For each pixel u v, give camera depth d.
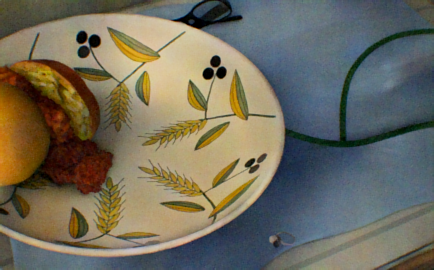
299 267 0.701
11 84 0.661
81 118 0.695
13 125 0.639
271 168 0.691
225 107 0.800
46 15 0.960
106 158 0.699
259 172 0.708
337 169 0.793
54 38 0.824
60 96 0.687
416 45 0.960
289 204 0.753
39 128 0.651
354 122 0.847
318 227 0.735
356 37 0.962
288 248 0.714
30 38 0.811
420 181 0.789
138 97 0.826
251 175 0.715
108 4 0.998
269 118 0.754
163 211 0.714
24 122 0.643
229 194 0.710
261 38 0.945
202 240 0.713
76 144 0.684
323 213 0.748
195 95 0.820
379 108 0.868
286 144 0.814
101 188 0.698
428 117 0.863
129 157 0.763
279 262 0.703
